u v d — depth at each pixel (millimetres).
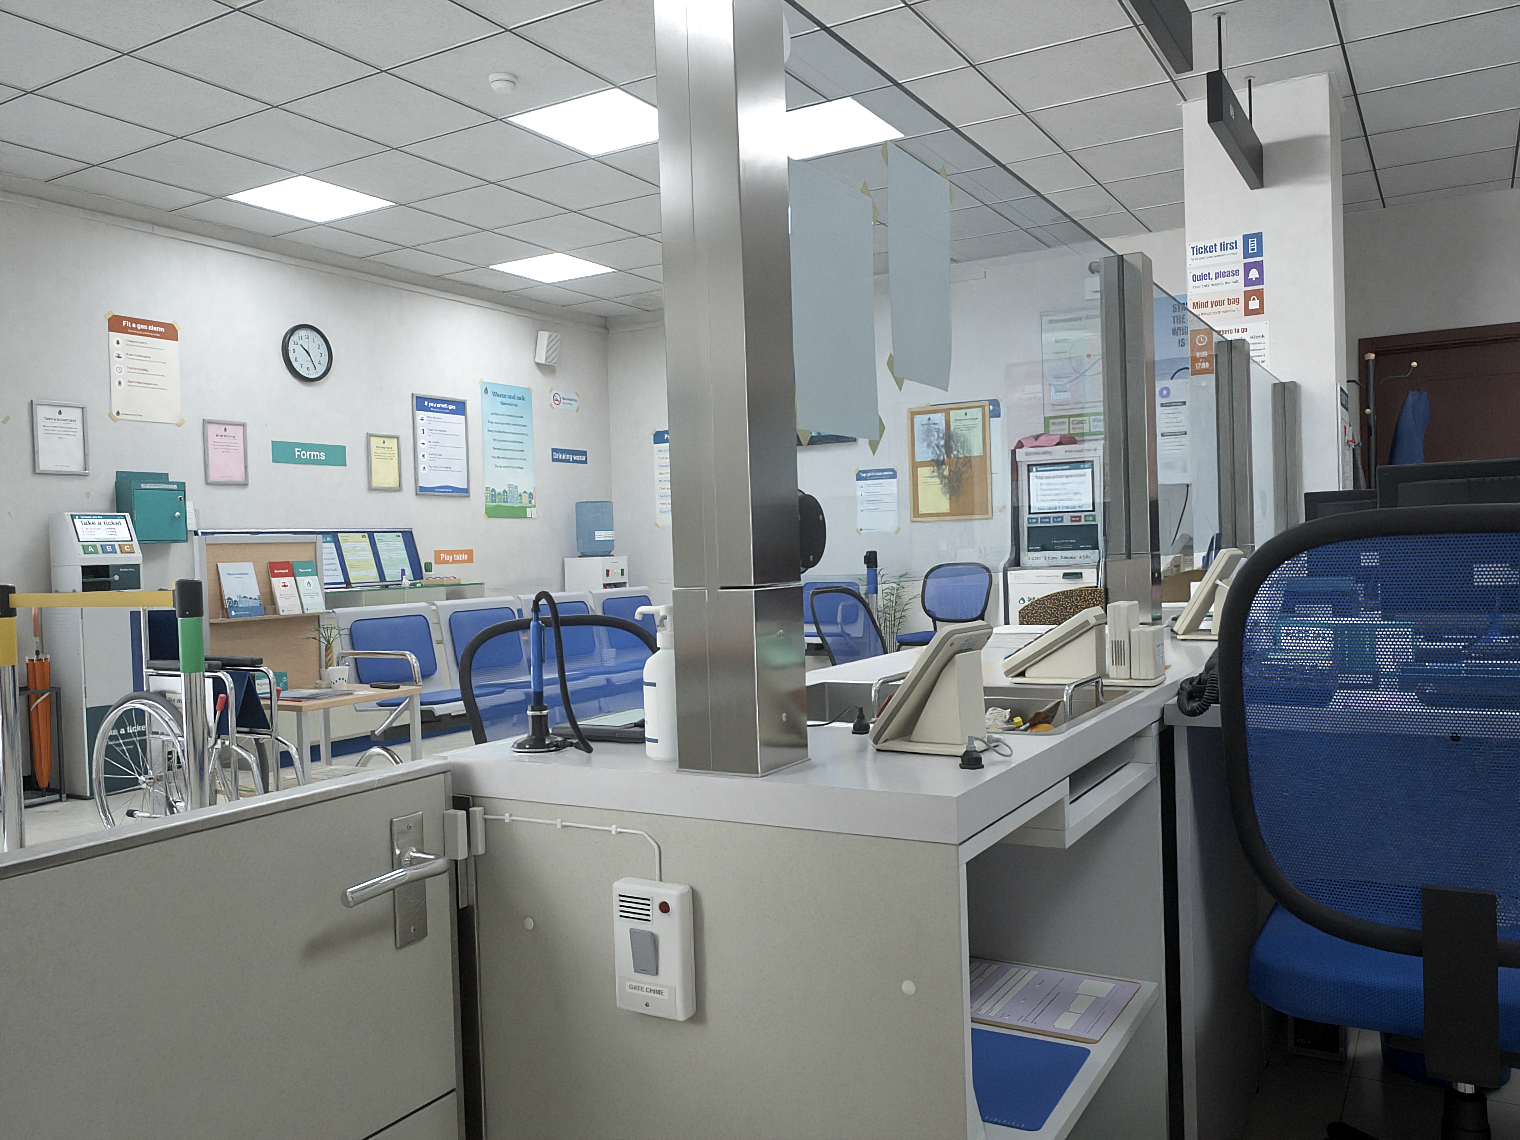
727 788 1118
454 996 1271
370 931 1177
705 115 1120
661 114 1145
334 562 6757
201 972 1020
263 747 4045
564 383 8621
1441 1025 1301
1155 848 1669
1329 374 4703
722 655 1131
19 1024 892
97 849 943
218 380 6226
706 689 1141
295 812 1104
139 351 5855
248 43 4093
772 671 1139
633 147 5254
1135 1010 1577
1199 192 4922
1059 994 1631
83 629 5283
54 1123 912
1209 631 2557
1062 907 1739
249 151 5157
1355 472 5196
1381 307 6694
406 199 5918
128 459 5800
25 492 5382
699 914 1142
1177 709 1656
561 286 7937
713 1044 1140
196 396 6117
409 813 1223
